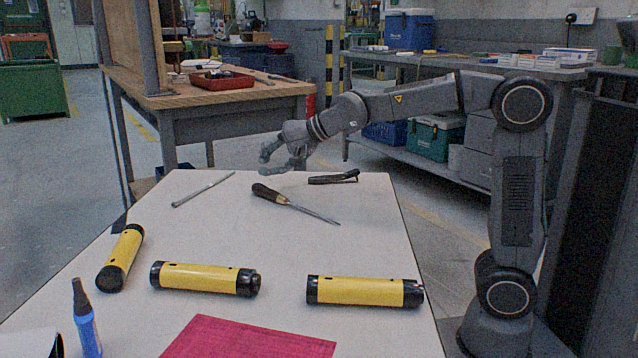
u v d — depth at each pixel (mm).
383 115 829
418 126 2919
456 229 2375
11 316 589
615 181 810
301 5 4837
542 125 748
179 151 3806
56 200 2781
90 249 760
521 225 814
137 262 719
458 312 1705
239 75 1582
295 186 1043
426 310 597
